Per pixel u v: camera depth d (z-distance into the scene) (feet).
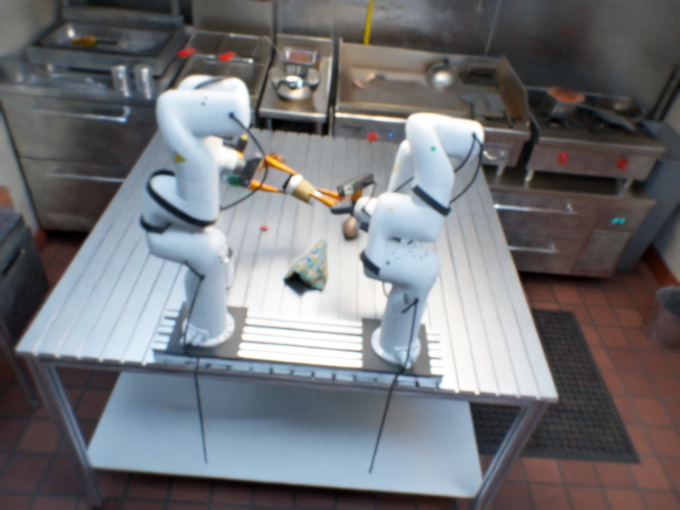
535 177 8.984
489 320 5.132
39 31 8.824
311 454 6.161
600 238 9.310
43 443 6.743
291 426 6.412
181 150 3.325
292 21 9.666
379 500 6.610
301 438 6.304
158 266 5.251
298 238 5.809
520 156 8.940
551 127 8.793
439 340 4.693
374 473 6.060
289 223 6.000
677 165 9.037
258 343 4.516
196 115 3.360
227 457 6.032
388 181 6.900
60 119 7.940
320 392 6.826
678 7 9.459
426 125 3.702
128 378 6.701
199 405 4.410
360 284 5.342
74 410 7.136
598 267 9.727
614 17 9.575
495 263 5.816
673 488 7.132
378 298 5.213
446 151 3.852
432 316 5.097
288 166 6.939
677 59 10.042
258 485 6.604
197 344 4.344
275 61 9.293
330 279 5.355
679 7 9.459
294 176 5.217
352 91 8.588
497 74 9.635
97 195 8.797
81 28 8.958
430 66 9.553
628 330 9.376
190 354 4.284
